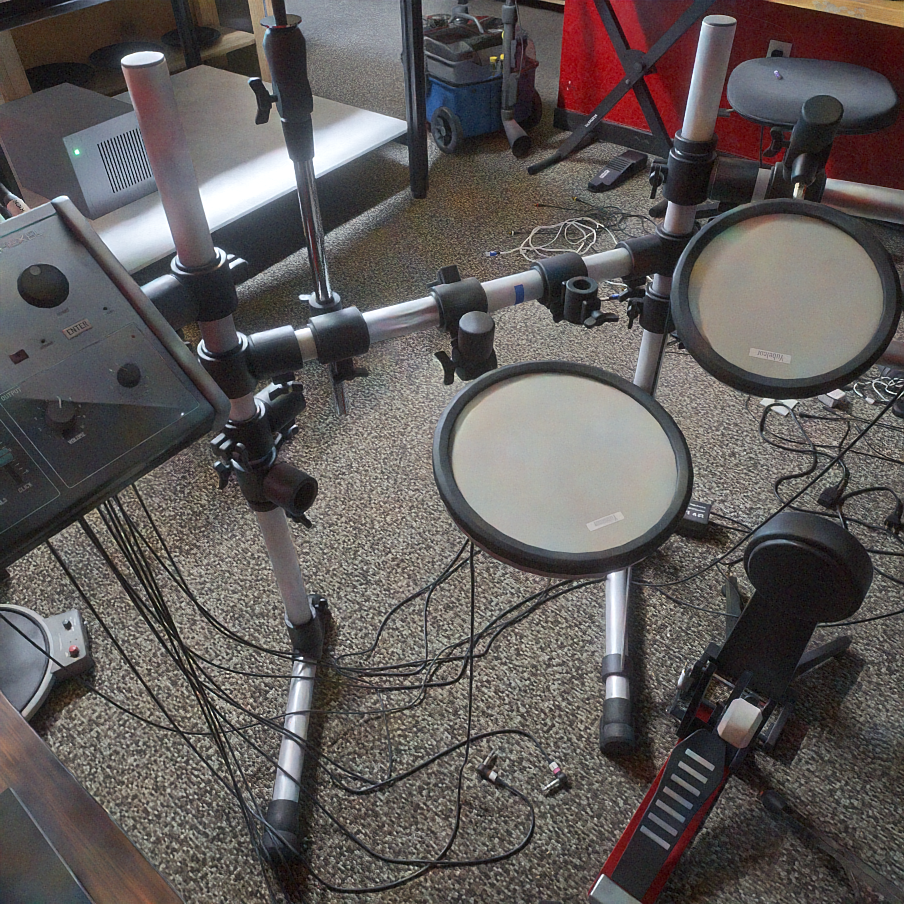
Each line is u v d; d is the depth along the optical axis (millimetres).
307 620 1242
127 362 612
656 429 822
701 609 1356
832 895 1048
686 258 797
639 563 1468
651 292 1092
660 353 973
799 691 1270
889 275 750
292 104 746
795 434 1717
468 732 1115
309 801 1158
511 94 2672
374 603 1414
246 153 2309
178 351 631
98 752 1217
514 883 1070
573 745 1213
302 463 1680
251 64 3623
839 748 1198
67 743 1229
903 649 1321
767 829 1114
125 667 1327
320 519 1563
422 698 1277
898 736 1209
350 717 1255
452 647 1345
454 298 930
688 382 1855
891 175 2330
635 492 770
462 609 1401
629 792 1158
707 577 1441
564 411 833
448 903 1053
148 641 1364
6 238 595
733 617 1307
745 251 794
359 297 2149
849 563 971
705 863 1083
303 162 799
